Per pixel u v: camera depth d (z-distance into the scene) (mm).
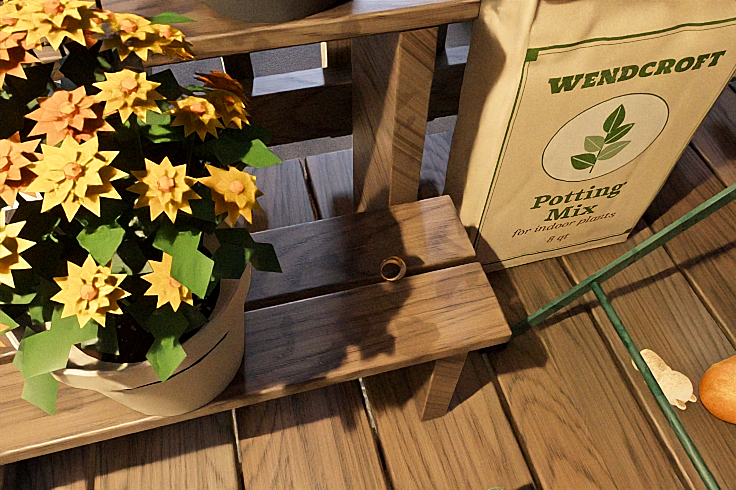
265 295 486
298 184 829
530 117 520
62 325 241
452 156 662
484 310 480
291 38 385
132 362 351
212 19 379
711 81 546
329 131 750
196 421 623
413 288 492
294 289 490
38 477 586
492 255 706
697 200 821
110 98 219
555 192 626
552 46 464
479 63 535
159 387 357
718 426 627
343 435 616
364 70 544
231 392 435
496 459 603
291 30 380
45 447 412
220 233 301
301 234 525
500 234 671
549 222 676
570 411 635
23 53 211
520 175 587
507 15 470
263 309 478
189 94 310
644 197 685
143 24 235
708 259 760
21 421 420
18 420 420
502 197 612
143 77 222
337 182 832
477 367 664
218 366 391
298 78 697
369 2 394
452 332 468
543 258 749
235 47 379
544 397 644
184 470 592
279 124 718
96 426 418
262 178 835
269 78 696
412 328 469
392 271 503
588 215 683
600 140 573
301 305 481
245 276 358
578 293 614
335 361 451
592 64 489
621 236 760
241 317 399
